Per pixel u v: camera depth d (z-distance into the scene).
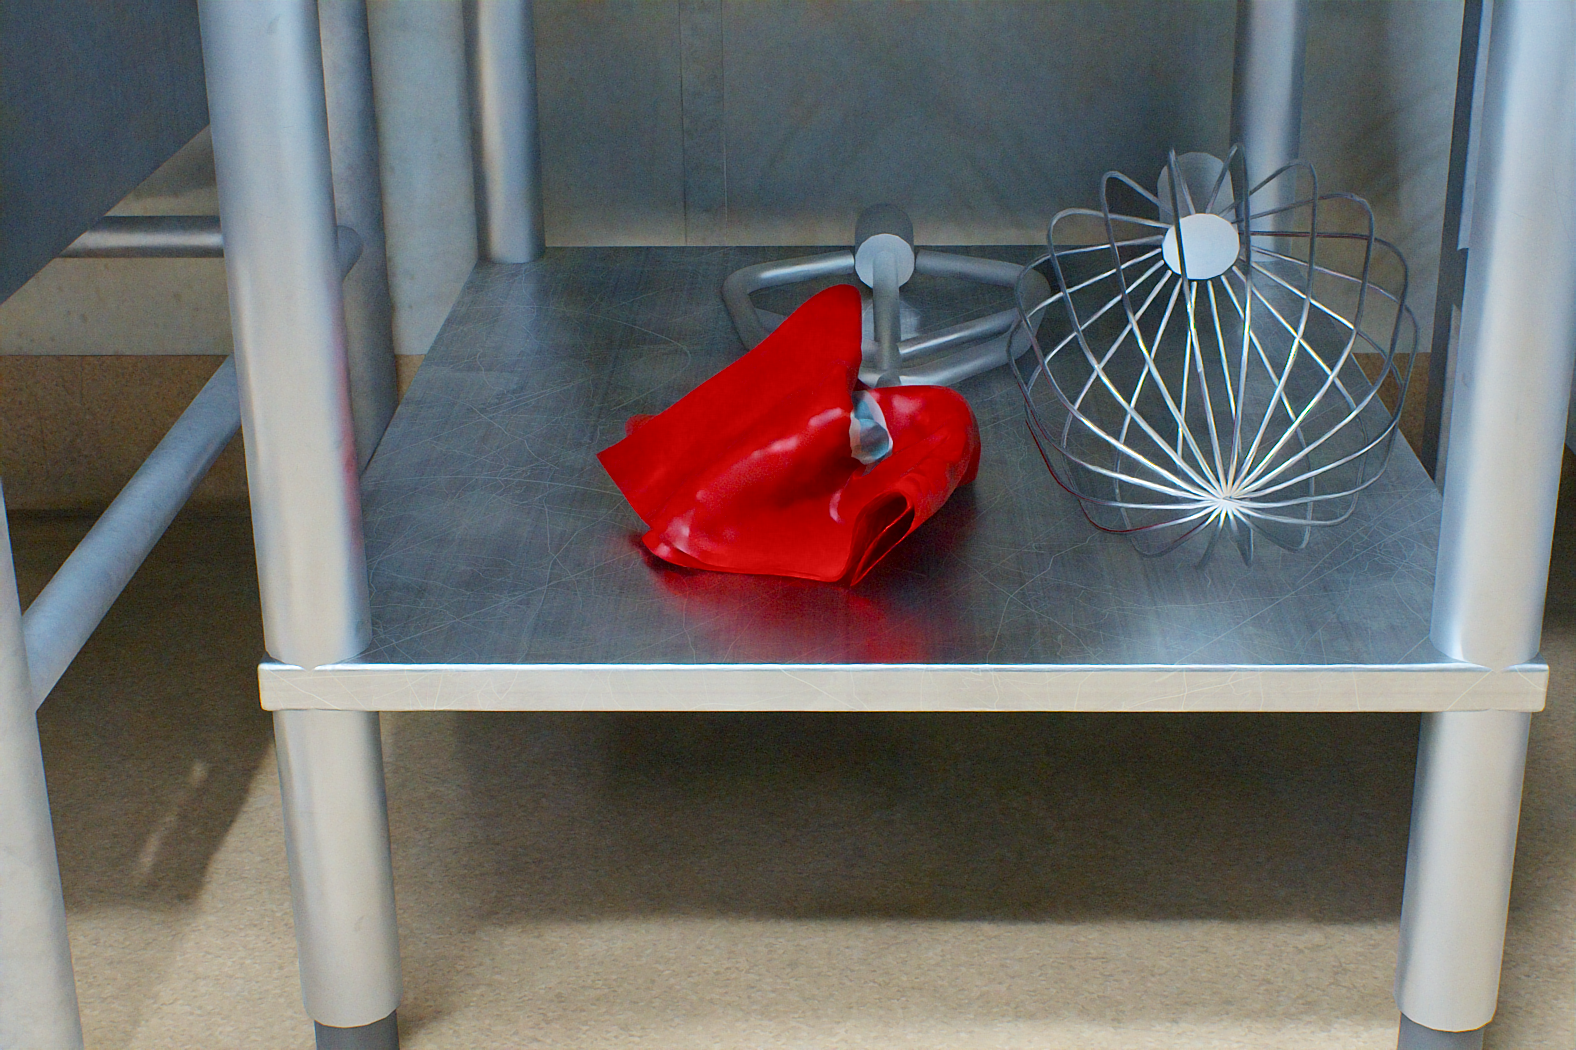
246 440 0.850
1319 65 1.424
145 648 1.332
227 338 1.503
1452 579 0.861
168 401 1.517
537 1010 0.995
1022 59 1.426
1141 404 1.134
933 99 1.436
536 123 1.355
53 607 0.870
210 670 1.305
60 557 1.456
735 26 1.422
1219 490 0.878
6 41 0.897
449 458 1.073
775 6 1.417
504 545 0.977
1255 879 1.089
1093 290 1.311
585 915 1.065
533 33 1.341
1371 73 1.425
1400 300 0.926
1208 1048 0.966
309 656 0.871
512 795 1.169
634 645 0.885
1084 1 1.412
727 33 1.423
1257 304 1.284
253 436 0.844
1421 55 1.421
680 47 1.425
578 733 1.231
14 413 1.522
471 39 1.329
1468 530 0.850
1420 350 1.491
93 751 1.217
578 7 1.419
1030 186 1.456
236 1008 0.998
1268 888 1.081
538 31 1.425
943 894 1.079
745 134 1.447
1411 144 1.441
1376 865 1.100
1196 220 1.022
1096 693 0.870
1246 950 1.033
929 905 1.070
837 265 1.300
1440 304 1.408
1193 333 0.872
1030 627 0.897
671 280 1.337
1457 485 0.850
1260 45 1.318
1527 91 0.786
